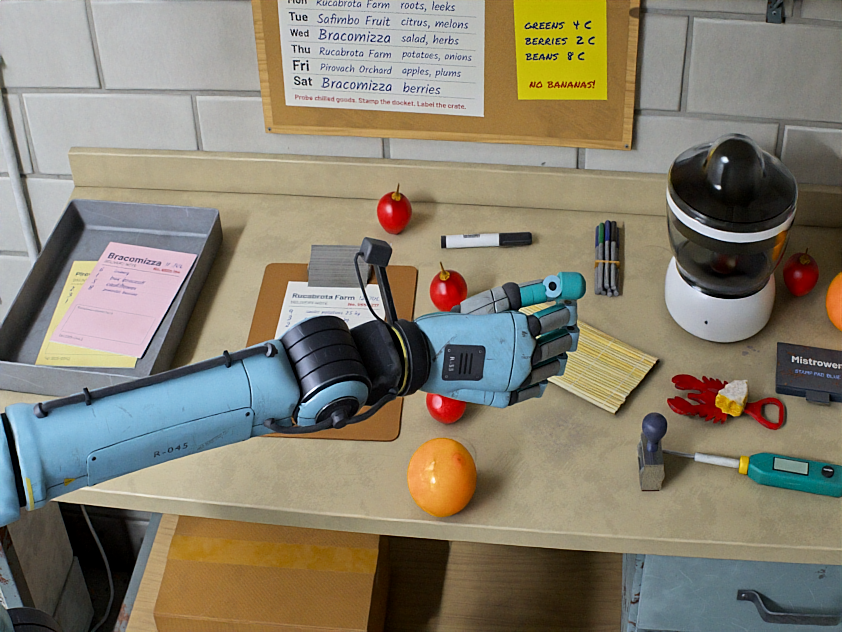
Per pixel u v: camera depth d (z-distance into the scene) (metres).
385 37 1.796
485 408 1.633
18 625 1.179
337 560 2.082
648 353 1.696
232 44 1.853
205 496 1.540
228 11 1.821
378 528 1.519
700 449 1.568
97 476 1.064
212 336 1.749
